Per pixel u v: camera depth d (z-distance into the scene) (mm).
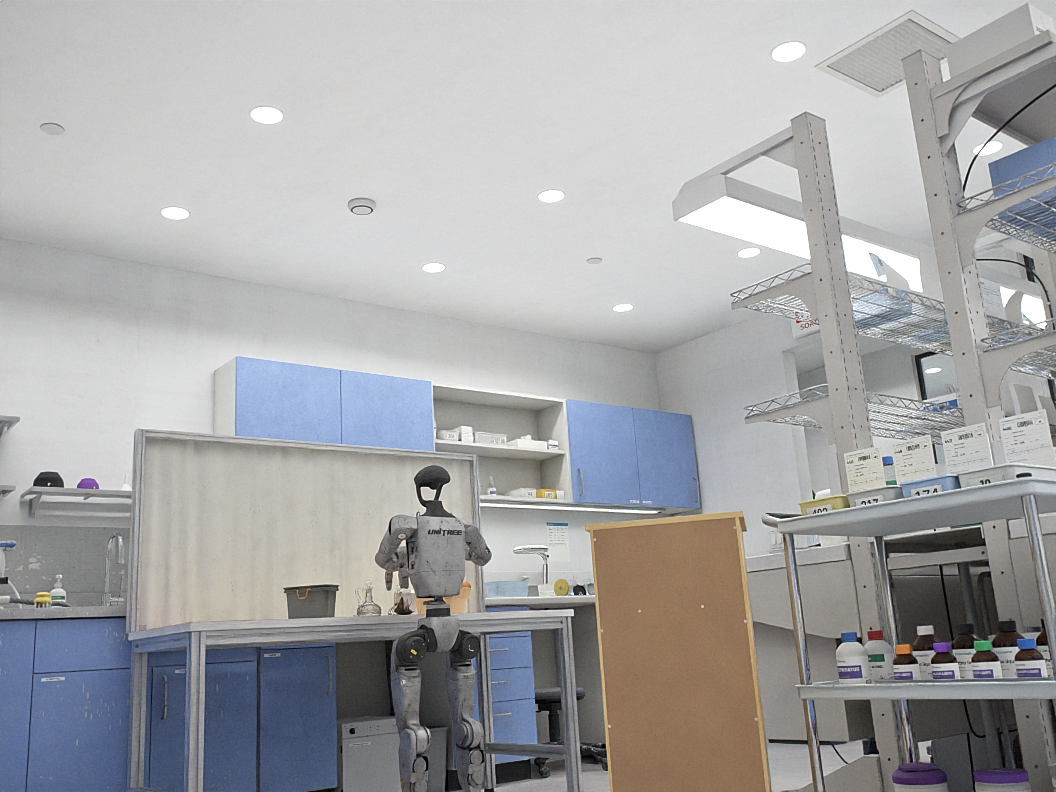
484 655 4844
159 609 4055
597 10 3288
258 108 3731
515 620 4219
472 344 6237
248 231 4782
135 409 4873
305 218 4682
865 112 4046
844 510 2030
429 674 5060
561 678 4333
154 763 3968
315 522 4547
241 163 4135
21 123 3736
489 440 6038
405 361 5902
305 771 4347
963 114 2458
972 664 1848
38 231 4640
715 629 1967
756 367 6483
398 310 5957
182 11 3161
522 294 5860
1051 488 1787
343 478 4693
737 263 5590
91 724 3863
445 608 3634
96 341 4836
